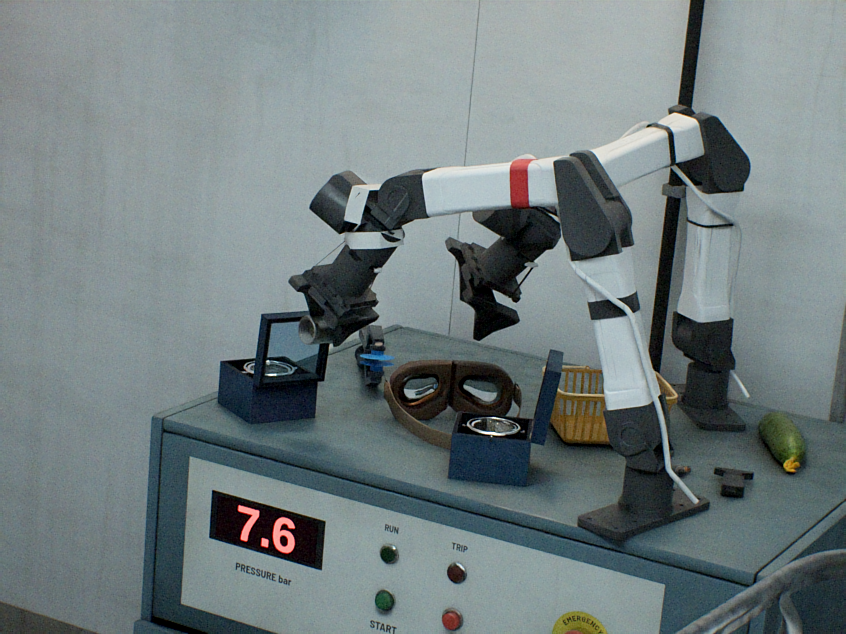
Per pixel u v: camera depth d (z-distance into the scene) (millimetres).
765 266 3186
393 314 3525
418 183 2622
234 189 3634
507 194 2591
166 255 3732
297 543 2795
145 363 3802
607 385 2591
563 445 2893
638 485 2600
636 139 2917
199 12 3598
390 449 2814
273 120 3567
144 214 3739
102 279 3813
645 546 2544
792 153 3130
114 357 3835
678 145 2931
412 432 2855
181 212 3698
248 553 2839
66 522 3968
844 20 3053
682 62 3187
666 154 2929
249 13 3549
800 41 3091
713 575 2508
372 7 3431
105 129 3744
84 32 3726
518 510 2625
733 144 2950
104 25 3701
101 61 3720
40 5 3762
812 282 3154
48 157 3820
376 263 2687
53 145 3809
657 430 2581
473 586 2674
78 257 3831
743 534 2605
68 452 3932
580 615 2605
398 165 3465
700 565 2512
